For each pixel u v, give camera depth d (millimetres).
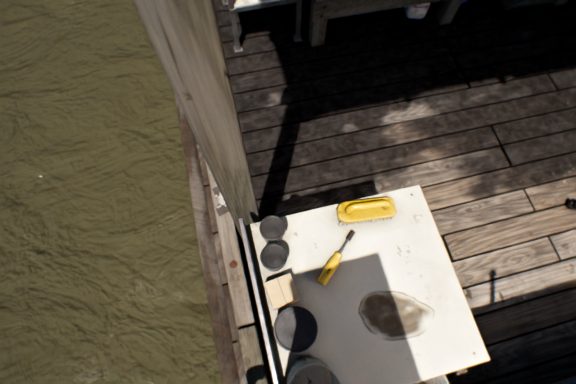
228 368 1743
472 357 920
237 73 2288
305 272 993
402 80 2295
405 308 962
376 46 2396
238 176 870
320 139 2139
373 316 953
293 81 2273
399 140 2129
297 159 2069
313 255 1011
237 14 2479
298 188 2003
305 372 897
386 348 925
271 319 946
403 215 1060
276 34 2416
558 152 2124
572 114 2228
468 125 2179
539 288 1824
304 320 869
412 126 2168
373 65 2335
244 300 1690
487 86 2293
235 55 2342
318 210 1061
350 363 910
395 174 2046
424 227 1048
